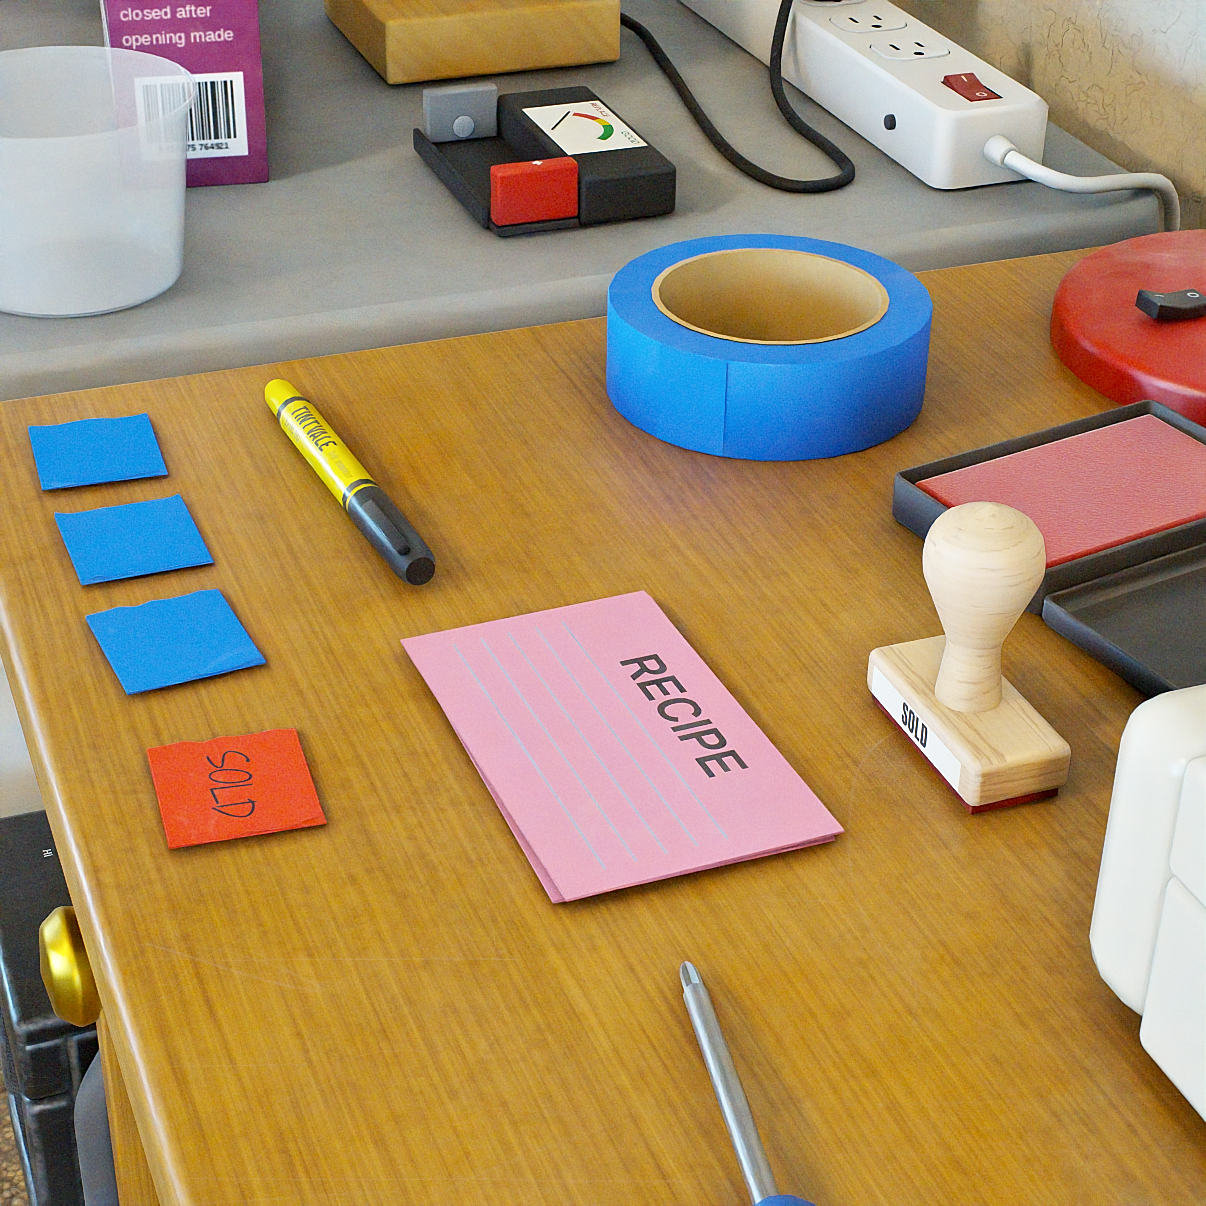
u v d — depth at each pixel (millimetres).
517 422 790
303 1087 510
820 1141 499
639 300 791
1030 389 819
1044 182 986
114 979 542
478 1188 485
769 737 630
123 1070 540
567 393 809
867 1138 500
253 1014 531
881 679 633
